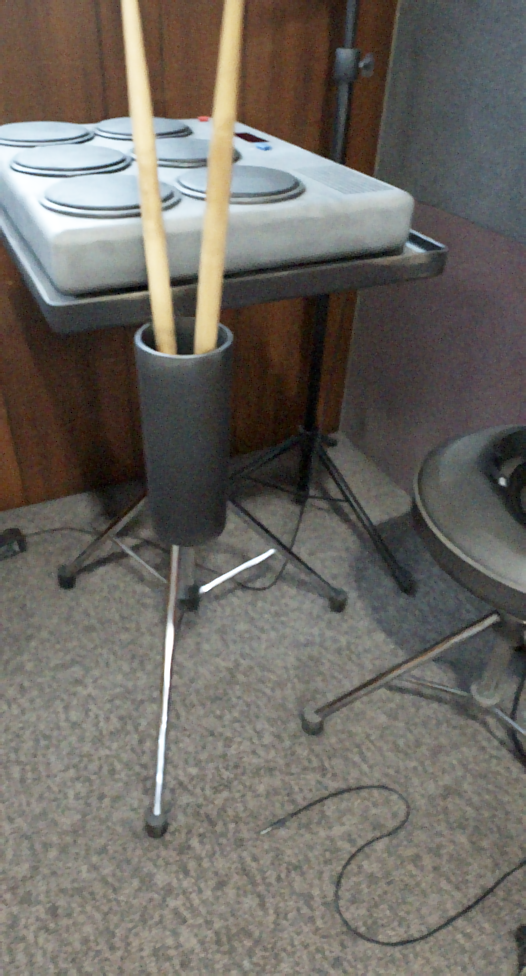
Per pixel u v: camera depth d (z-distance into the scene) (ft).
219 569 4.491
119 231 1.679
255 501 5.074
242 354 4.994
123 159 2.144
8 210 2.161
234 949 2.754
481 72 3.602
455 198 3.989
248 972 2.692
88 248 1.664
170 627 3.039
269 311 4.879
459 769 3.402
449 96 3.842
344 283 1.941
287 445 4.534
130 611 4.181
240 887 2.940
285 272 1.844
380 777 3.358
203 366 1.569
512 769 3.409
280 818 3.184
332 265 1.896
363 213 1.930
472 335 4.134
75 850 3.047
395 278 2.007
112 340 4.497
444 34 3.767
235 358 4.989
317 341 4.084
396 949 2.768
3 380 4.340
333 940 2.788
